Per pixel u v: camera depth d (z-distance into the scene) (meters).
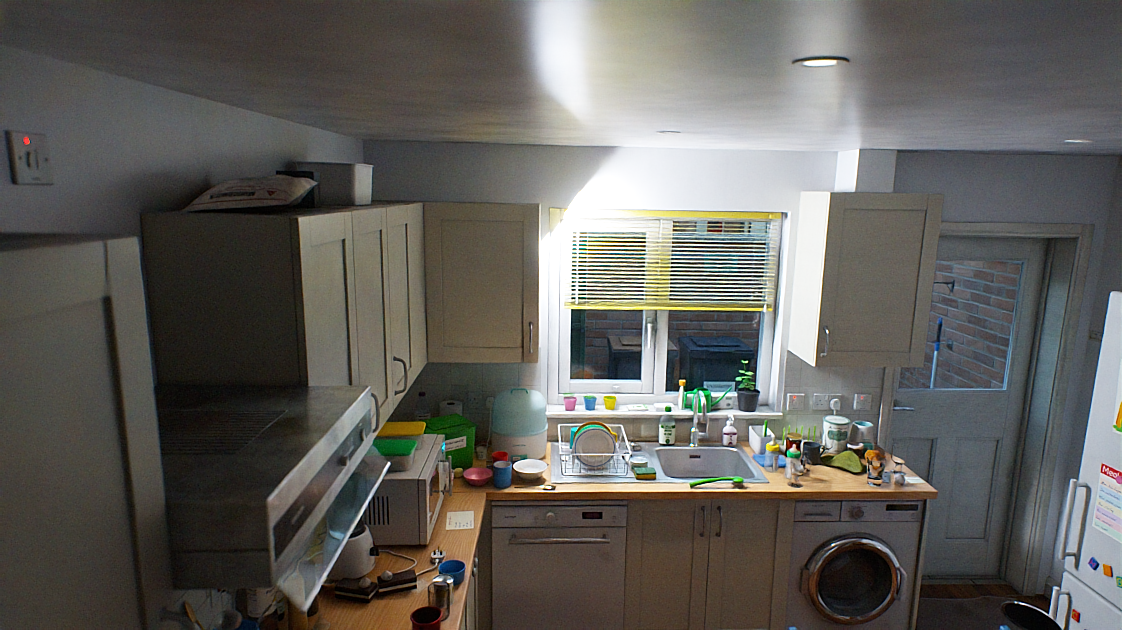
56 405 0.790
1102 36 0.908
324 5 0.818
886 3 0.762
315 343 1.635
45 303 0.760
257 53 1.134
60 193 1.261
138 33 1.006
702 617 3.223
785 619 3.267
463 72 1.269
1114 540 2.655
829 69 1.168
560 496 3.027
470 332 3.165
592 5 0.789
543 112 1.906
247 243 1.522
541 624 3.161
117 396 0.898
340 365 1.862
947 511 4.023
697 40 0.961
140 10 0.869
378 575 2.350
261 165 2.130
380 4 0.806
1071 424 3.758
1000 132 2.272
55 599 0.794
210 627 1.828
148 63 1.263
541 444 3.345
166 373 1.569
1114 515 2.653
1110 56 1.035
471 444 3.230
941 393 3.874
